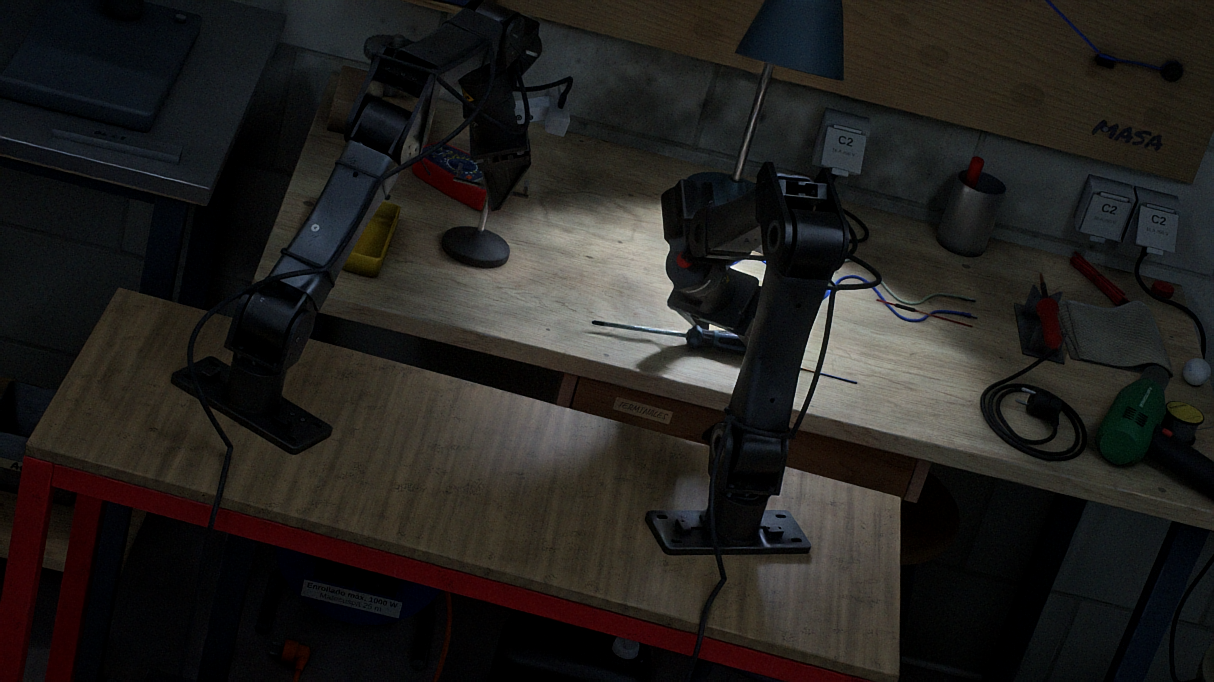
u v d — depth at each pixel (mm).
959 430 3316
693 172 3780
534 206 3561
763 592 2942
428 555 2852
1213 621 4160
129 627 3817
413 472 2975
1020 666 4223
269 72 3778
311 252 2971
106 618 3609
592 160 3731
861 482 3351
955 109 3723
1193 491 3331
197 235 3837
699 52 3701
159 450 2887
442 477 2981
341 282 3249
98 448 2861
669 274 3167
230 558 3463
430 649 3950
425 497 2937
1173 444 3330
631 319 3353
